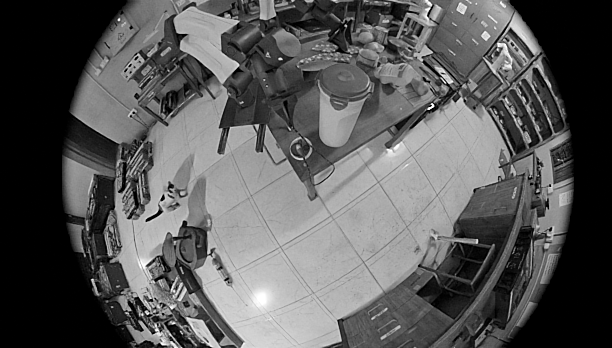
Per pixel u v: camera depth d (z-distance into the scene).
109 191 1.037
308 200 1.259
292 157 0.463
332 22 0.386
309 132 0.485
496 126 1.602
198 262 0.961
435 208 1.236
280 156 1.354
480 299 0.290
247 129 1.427
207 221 1.189
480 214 0.870
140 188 1.123
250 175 1.308
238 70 0.351
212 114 1.491
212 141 1.397
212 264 1.082
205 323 0.709
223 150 0.460
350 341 0.638
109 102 0.556
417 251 1.135
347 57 0.586
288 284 1.072
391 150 1.382
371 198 1.266
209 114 1.493
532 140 0.889
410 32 2.068
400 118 0.508
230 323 0.906
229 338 0.757
